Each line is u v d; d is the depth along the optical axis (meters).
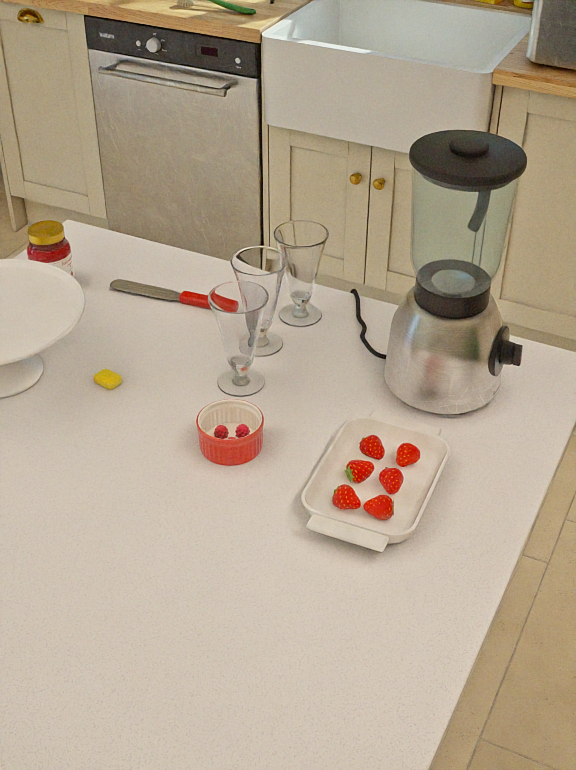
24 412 1.430
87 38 3.061
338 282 3.249
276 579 1.184
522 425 1.409
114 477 1.323
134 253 1.785
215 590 1.170
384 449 1.332
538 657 2.196
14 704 1.046
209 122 3.036
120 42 3.015
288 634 1.120
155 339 1.574
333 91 2.739
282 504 1.284
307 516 1.267
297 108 2.820
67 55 3.162
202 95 2.993
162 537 1.238
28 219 3.737
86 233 1.843
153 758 0.997
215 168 3.121
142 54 3.004
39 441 1.380
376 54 2.627
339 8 3.122
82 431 1.397
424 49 3.078
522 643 2.227
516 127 2.621
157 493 1.299
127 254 1.782
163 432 1.396
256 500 1.290
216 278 1.718
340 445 1.349
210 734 1.019
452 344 1.354
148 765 0.990
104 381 1.472
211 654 1.098
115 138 3.235
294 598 1.161
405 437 1.362
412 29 3.060
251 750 1.004
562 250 2.765
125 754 1.000
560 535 2.490
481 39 2.981
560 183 2.660
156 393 1.466
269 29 2.786
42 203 3.658
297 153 2.980
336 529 1.212
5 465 1.341
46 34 3.153
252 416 1.377
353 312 1.635
